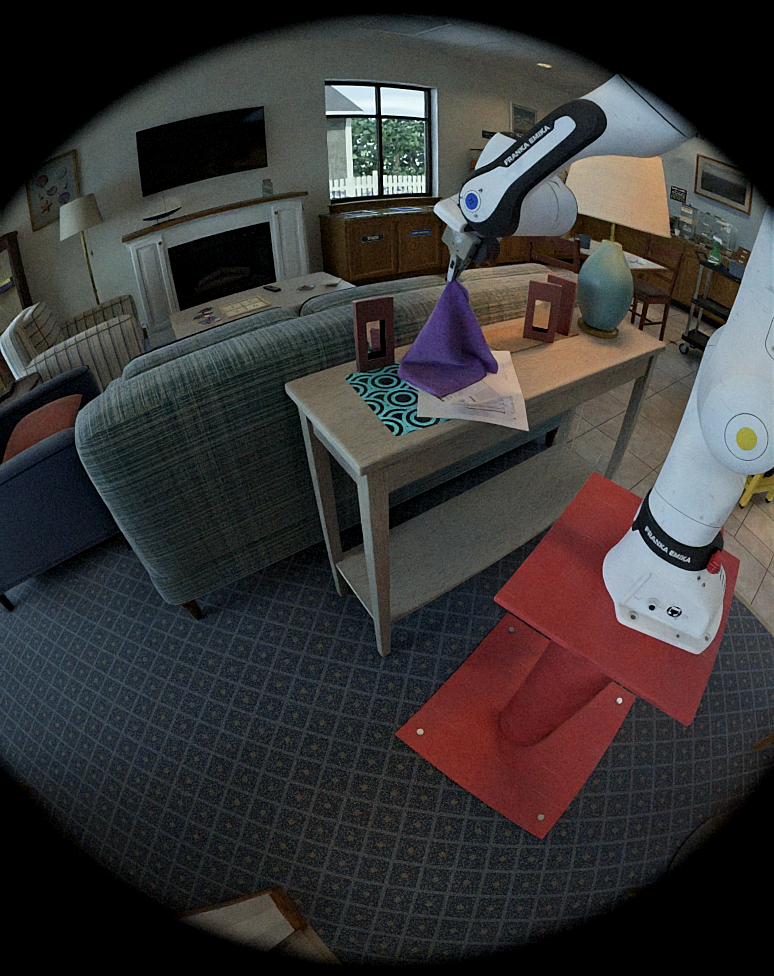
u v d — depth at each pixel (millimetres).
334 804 907
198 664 1206
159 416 774
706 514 378
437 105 3084
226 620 1331
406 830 850
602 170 704
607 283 939
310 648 1265
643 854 676
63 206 1827
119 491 820
